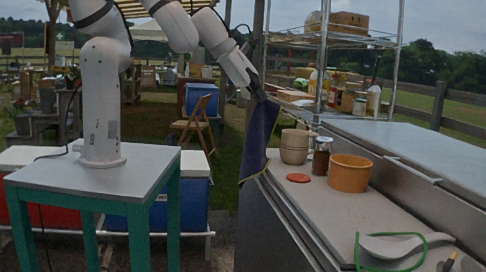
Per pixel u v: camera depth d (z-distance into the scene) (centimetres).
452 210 59.6
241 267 118.5
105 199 64.2
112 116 77.6
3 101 745.6
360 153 96.5
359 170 81.0
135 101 854.8
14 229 66.9
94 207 64.8
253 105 341.8
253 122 99.0
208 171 185.9
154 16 79.0
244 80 90.8
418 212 70.0
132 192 65.2
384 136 99.1
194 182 185.8
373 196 81.1
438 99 382.3
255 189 102.4
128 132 508.8
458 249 54.7
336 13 158.7
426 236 55.9
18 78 1337.0
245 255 112.9
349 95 163.9
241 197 121.5
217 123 458.5
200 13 84.7
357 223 65.9
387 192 82.5
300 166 102.6
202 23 85.4
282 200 81.5
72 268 172.2
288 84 528.9
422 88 425.2
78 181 67.6
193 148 451.1
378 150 87.7
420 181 70.1
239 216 124.1
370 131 105.6
